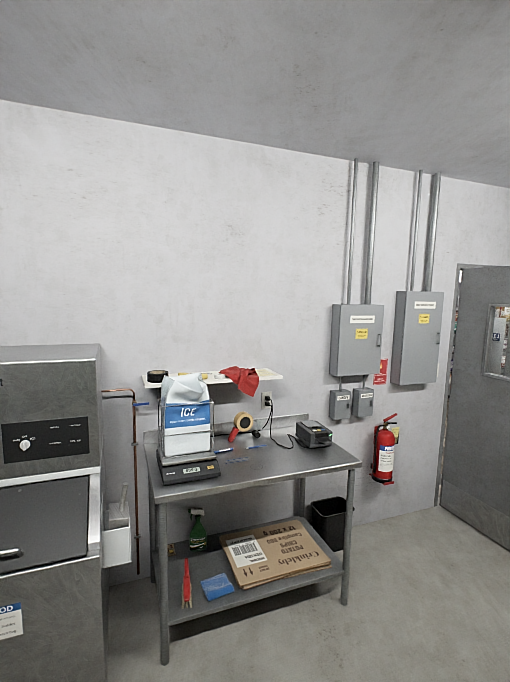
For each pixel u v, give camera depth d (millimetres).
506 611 2132
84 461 1603
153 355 2157
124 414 2145
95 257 1977
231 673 1754
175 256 2124
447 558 2555
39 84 1604
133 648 1867
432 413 3023
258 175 2231
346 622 2039
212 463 1842
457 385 2978
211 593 1915
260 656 1839
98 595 1422
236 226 2226
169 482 1724
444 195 2755
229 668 1777
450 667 1802
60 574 1360
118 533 1578
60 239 1907
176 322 2178
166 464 1776
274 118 1872
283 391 2499
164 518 1679
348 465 1988
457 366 2973
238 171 2185
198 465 1817
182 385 1775
